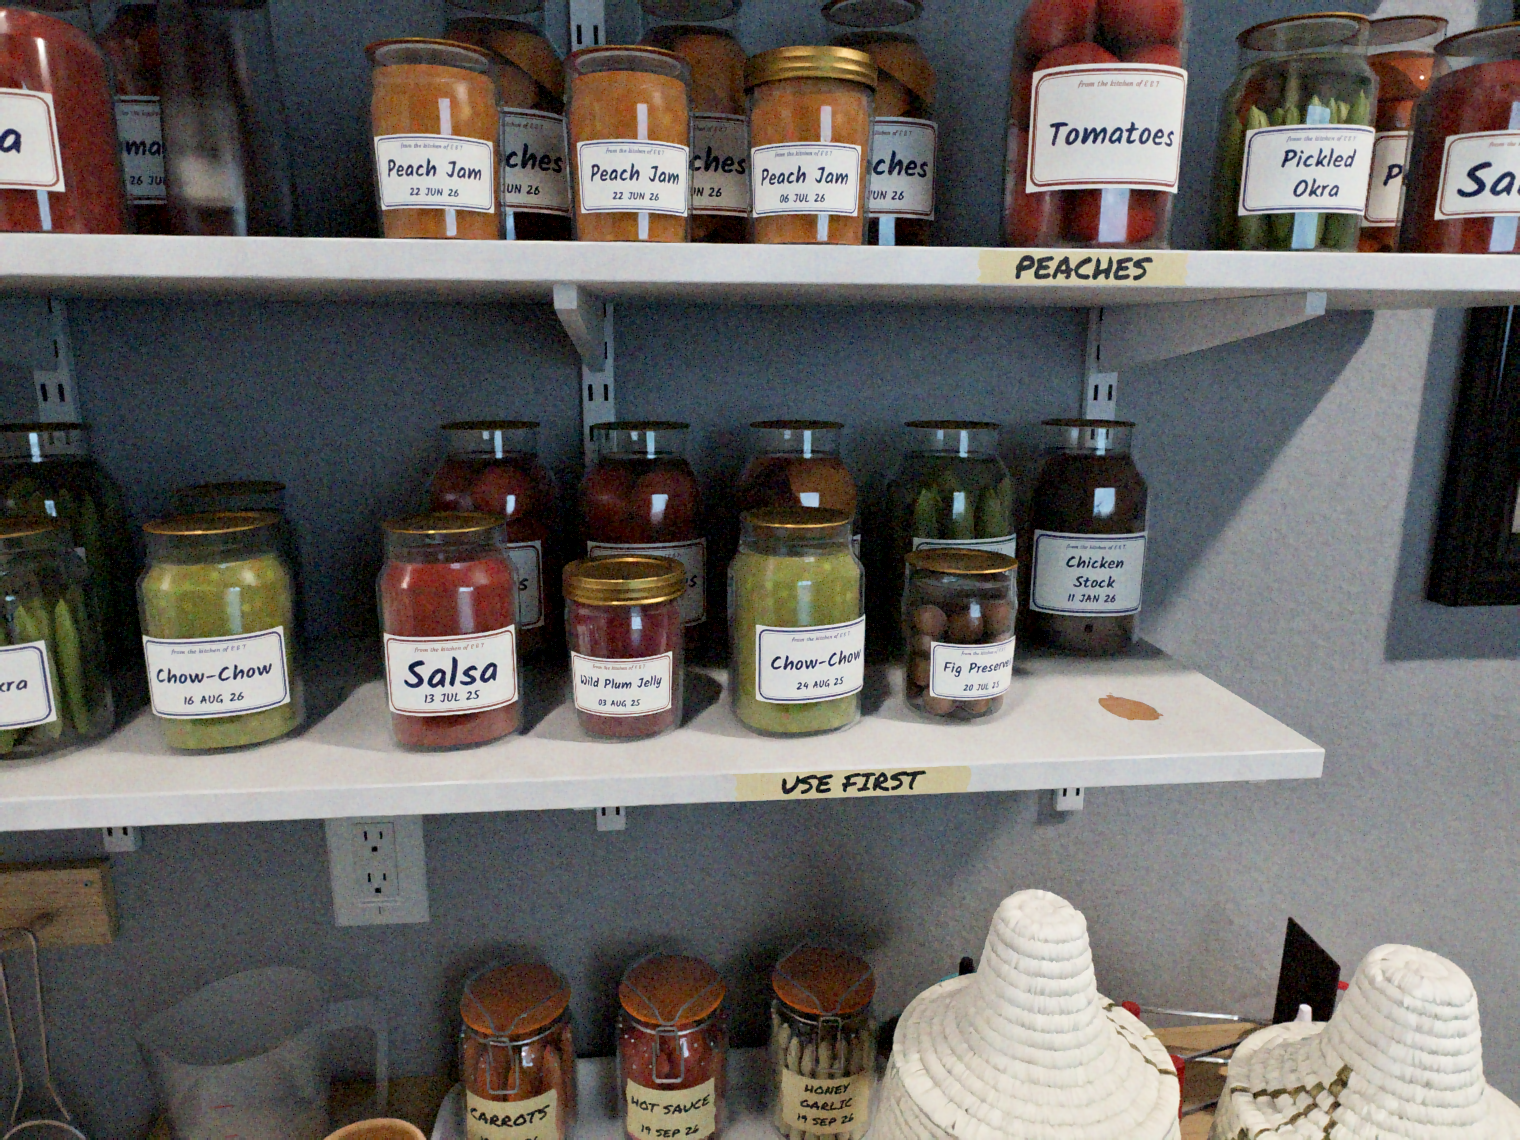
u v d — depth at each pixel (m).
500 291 0.581
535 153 0.635
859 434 0.810
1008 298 0.640
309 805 0.527
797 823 0.880
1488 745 0.933
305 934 0.856
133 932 0.840
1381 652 0.901
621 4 0.724
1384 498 0.868
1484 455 0.825
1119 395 0.824
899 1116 0.587
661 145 0.518
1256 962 0.960
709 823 0.871
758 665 0.580
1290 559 0.872
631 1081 0.780
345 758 0.562
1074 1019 0.561
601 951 0.888
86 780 0.532
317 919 0.854
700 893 0.885
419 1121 0.844
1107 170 0.529
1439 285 0.527
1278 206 0.558
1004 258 0.501
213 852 0.832
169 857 0.829
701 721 0.619
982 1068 0.567
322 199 0.732
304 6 0.704
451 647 0.551
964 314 0.797
